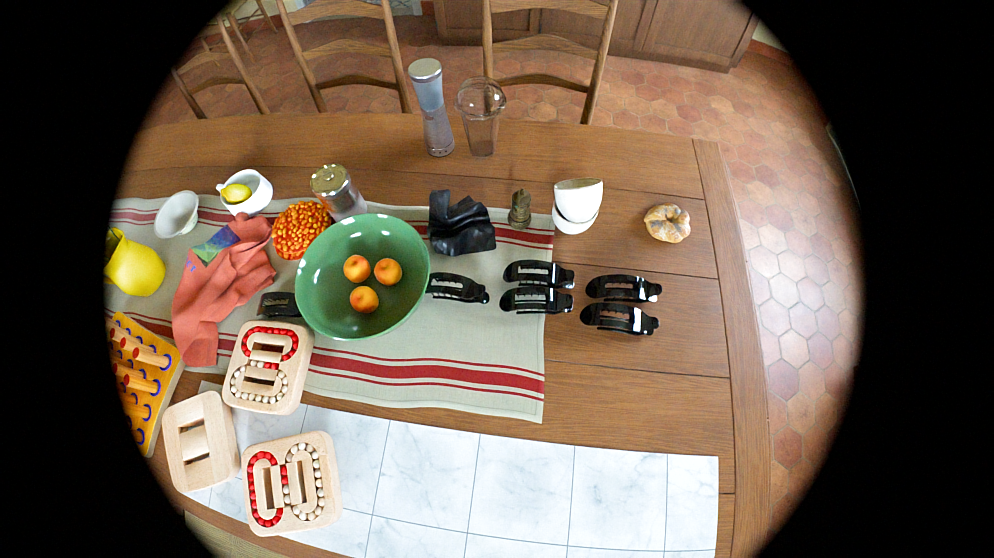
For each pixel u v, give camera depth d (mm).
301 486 483
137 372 540
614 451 507
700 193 690
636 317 549
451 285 627
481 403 543
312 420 541
